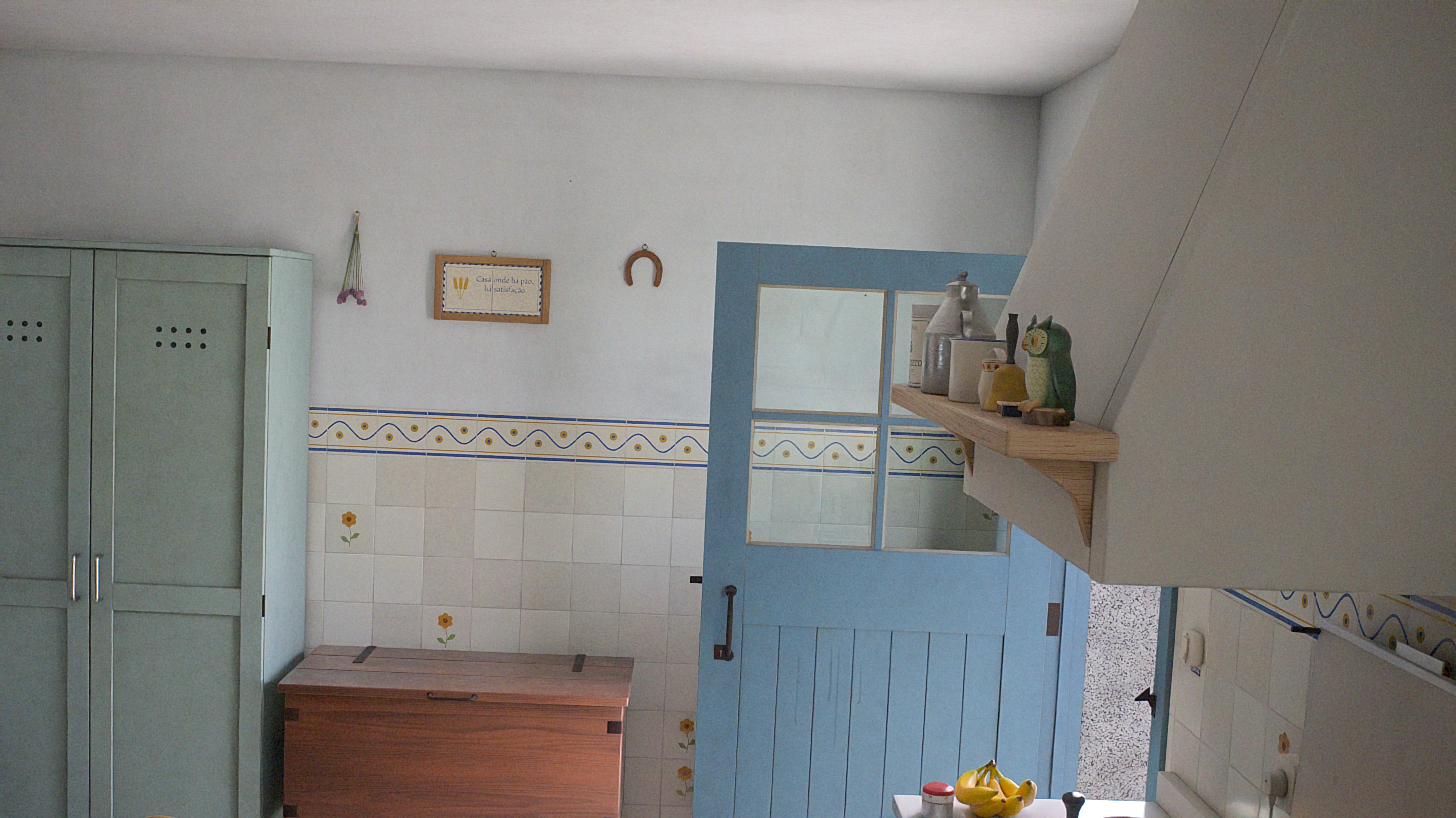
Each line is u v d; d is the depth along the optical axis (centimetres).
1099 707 405.2
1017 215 434.2
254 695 391.1
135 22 370.5
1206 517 147.4
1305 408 146.9
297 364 414.5
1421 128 145.1
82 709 390.0
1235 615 263.4
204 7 347.1
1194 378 146.3
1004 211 434.0
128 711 391.2
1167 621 296.8
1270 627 247.6
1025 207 434.1
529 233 430.2
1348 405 147.0
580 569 437.9
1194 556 147.7
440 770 391.8
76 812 392.1
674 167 430.1
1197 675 281.2
